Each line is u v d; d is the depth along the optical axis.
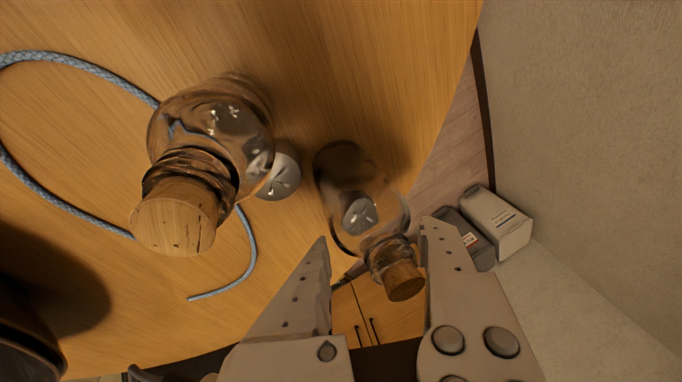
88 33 0.078
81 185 0.111
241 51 0.100
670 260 0.529
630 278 0.690
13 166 0.093
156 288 0.175
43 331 0.115
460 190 1.302
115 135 0.103
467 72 0.869
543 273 1.067
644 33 0.355
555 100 0.619
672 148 0.410
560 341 0.866
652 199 0.501
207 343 0.252
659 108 0.396
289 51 0.106
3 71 0.075
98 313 0.174
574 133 0.621
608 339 0.781
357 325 1.104
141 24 0.082
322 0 0.096
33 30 0.071
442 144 1.061
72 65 0.080
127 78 0.091
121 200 0.124
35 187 0.101
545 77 0.605
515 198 1.160
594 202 0.684
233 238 0.166
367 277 1.263
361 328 1.082
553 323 0.919
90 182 0.112
